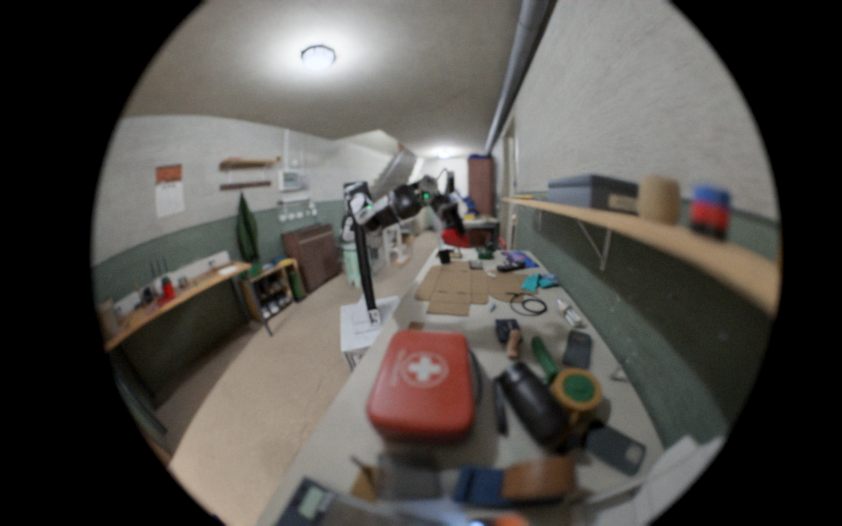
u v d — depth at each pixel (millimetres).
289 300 1897
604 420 205
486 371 403
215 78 396
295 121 1690
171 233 647
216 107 690
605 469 109
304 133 2153
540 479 101
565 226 792
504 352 458
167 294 481
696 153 112
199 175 857
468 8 492
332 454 194
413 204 537
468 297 746
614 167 402
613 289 434
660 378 181
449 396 272
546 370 348
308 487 110
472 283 864
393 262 3393
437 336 427
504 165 2518
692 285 157
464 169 5559
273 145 1698
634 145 293
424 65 1109
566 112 617
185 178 708
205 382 618
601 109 383
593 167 517
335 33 583
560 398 253
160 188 457
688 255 81
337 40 654
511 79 1079
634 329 316
